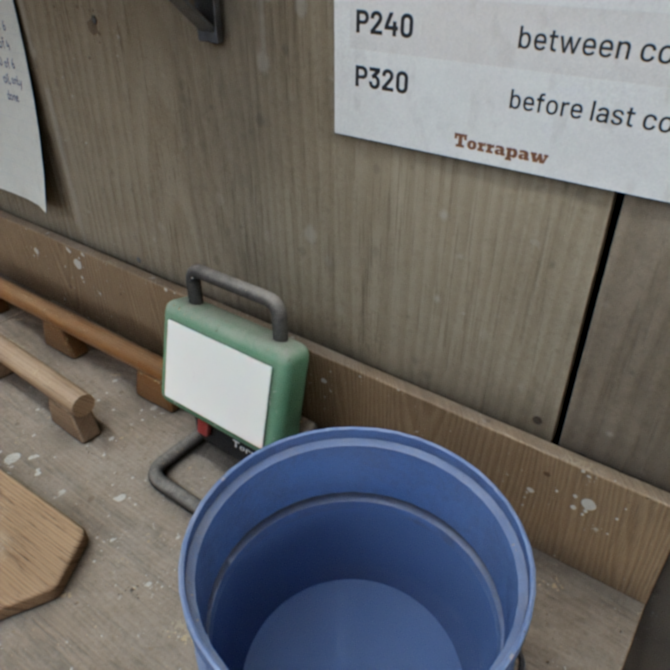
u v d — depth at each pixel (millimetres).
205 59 598
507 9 413
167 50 623
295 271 657
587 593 562
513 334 531
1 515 613
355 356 661
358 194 562
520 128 443
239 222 675
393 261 573
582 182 435
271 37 541
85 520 630
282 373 550
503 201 481
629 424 504
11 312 963
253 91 581
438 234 530
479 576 444
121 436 732
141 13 621
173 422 752
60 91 762
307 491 481
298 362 555
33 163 845
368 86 501
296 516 489
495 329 539
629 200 426
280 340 561
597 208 441
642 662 613
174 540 610
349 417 680
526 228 480
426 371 610
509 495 589
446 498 455
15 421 754
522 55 420
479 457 590
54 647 520
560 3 393
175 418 758
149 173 730
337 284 629
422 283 564
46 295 999
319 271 636
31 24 736
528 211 473
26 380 744
